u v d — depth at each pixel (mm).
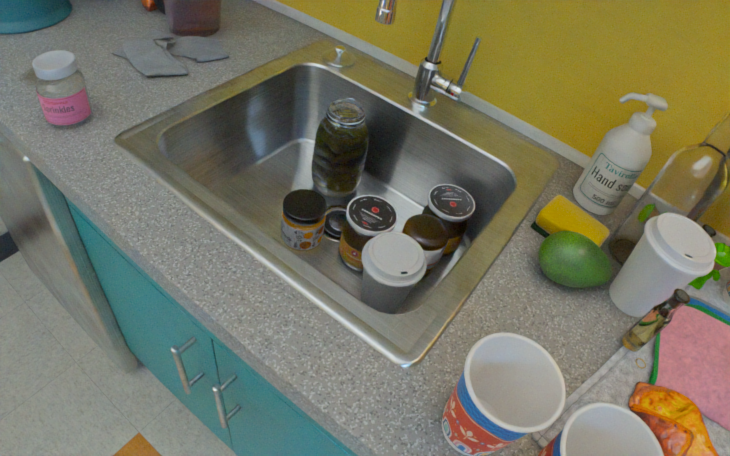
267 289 541
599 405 366
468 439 406
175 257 551
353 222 720
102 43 856
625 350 545
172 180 630
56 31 868
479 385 464
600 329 567
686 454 429
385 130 880
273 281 549
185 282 530
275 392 639
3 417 1187
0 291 1440
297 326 514
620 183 665
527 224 678
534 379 416
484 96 856
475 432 389
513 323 556
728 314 595
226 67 848
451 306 556
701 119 643
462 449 428
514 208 694
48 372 1294
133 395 1296
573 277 570
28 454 1138
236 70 845
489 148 788
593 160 690
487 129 827
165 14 959
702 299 611
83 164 631
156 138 686
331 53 914
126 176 628
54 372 1298
